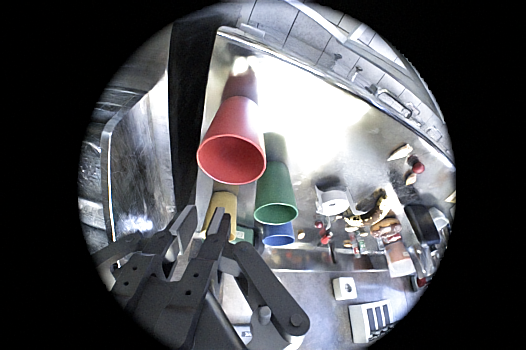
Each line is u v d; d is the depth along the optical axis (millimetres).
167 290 67
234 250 94
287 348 58
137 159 212
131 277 64
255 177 192
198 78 332
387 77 934
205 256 88
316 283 645
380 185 365
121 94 172
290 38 590
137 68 168
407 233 641
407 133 250
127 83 181
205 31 262
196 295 62
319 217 484
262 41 173
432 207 457
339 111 225
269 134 255
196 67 291
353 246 694
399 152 272
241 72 185
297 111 226
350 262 738
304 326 59
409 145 271
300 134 256
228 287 528
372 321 539
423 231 381
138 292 60
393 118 231
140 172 231
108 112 197
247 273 80
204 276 71
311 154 289
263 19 723
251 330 66
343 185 362
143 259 74
